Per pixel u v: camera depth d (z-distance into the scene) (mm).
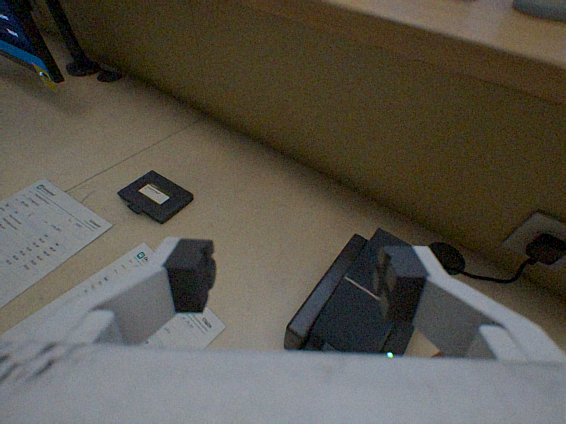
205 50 627
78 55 834
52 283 433
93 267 454
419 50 285
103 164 610
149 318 78
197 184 590
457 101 398
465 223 502
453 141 433
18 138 647
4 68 851
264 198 576
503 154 403
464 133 417
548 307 461
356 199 592
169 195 544
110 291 68
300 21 339
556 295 477
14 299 414
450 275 488
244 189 589
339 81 484
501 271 500
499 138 394
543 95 250
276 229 527
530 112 358
